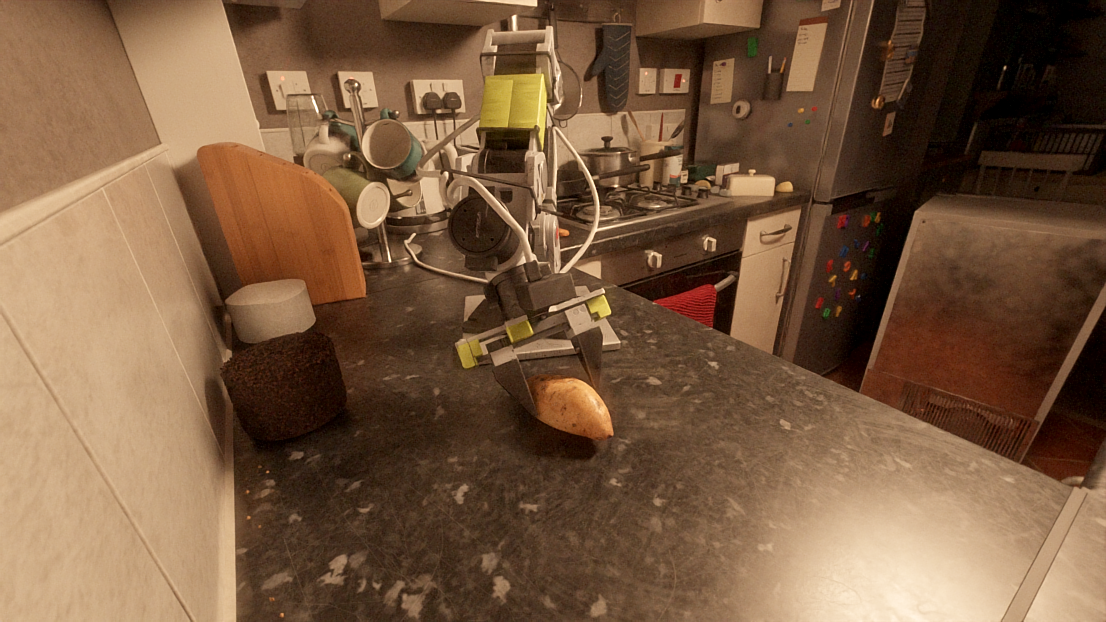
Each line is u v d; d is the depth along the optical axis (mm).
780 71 1539
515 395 429
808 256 1638
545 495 376
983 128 2939
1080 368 2111
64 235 231
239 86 690
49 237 214
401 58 1237
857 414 460
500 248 381
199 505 308
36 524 146
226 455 426
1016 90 2790
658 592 299
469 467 408
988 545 323
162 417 290
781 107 1579
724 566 315
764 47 1574
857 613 284
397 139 909
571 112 1592
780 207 1468
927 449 412
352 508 370
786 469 395
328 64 1149
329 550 335
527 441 438
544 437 442
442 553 330
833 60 1410
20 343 169
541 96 493
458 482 392
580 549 330
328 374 453
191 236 624
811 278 1652
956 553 318
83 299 229
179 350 380
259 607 298
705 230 1323
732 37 1660
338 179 826
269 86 1097
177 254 494
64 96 322
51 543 150
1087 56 3984
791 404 478
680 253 1294
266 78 1089
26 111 253
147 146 561
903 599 291
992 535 330
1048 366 1352
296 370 425
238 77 686
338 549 336
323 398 451
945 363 1535
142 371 280
